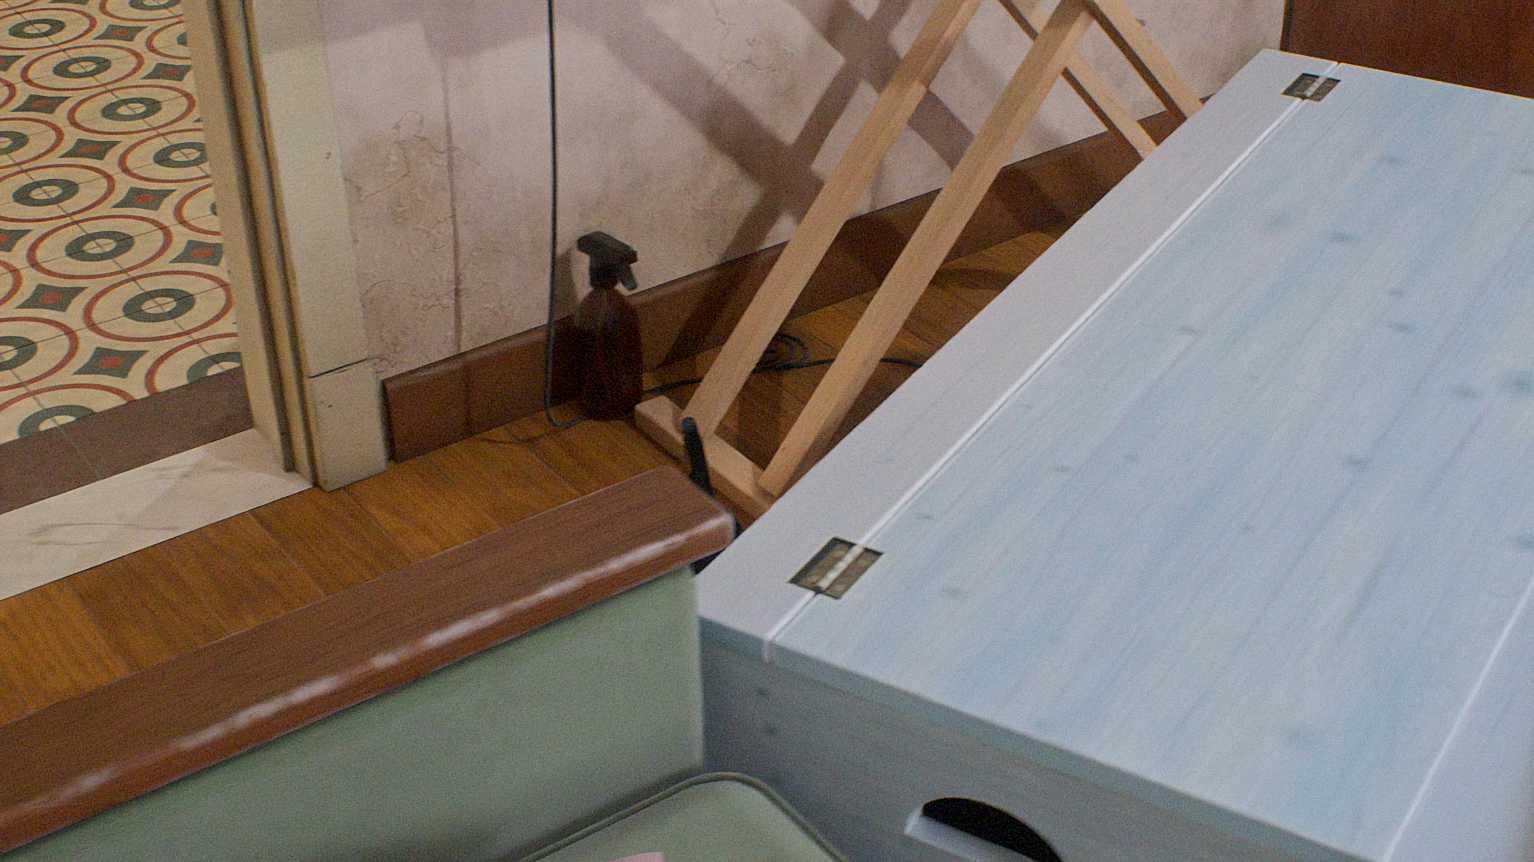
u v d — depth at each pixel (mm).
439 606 1152
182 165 3012
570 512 1226
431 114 2200
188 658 1118
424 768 1168
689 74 2372
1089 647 1255
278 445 2325
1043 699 1216
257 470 2345
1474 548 1332
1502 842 1545
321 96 2097
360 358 2258
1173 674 1233
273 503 2289
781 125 2483
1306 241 1683
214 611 2131
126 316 2645
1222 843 1156
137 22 3474
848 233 2601
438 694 1152
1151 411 1475
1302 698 1213
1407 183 1766
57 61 3340
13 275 2741
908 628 1274
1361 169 1791
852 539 1352
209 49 2088
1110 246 1683
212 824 1098
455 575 1176
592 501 1235
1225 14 2853
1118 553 1334
